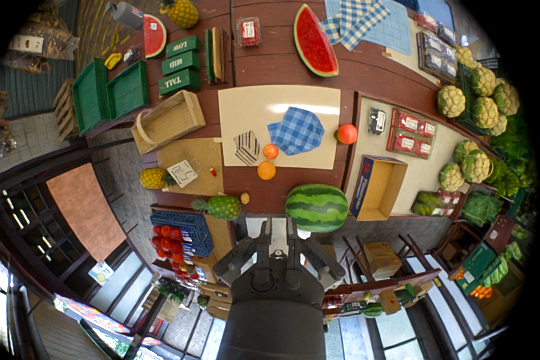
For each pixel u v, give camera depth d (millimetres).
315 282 100
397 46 227
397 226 1519
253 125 513
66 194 1073
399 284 959
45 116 749
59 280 1044
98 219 1634
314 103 429
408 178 477
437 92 247
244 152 562
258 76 458
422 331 603
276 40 364
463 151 239
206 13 329
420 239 1529
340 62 359
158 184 625
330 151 505
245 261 153
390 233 1602
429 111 314
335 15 238
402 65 267
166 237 725
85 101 548
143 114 544
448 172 325
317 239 1878
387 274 1380
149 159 671
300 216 476
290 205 505
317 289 94
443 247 1276
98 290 1856
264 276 105
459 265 789
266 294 98
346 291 1033
